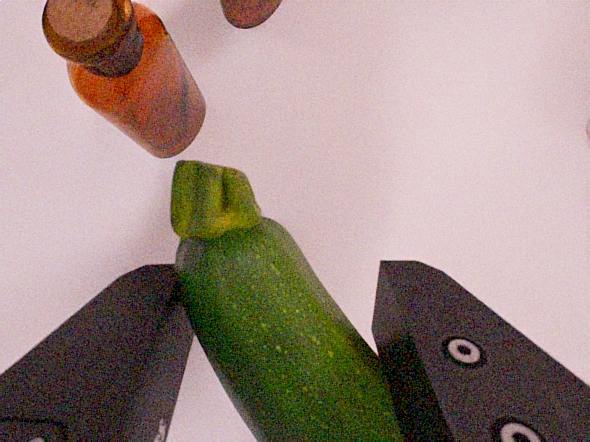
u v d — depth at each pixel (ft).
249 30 0.656
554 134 0.623
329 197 0.620
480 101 0.632
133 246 0.619
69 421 0.203
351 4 0.657
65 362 0.238
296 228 0.616
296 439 0.282
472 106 0.631
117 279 0.313
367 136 0.630
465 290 0.299
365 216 0.615
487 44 0.643
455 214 0.612
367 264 0.607
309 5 0.658
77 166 0.636
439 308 0.280
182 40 0.657
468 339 0.252
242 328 0.278
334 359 0.290
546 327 0.590
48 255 0.621
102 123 0.643
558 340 0.587
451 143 0.625
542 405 0.210
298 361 0.281
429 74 0.639
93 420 0.203
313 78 0.643
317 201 0.620
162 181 0.630
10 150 0.642
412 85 0.638
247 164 0.630
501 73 0.637
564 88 0.631
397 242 0.609
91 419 0.204
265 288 0.281
